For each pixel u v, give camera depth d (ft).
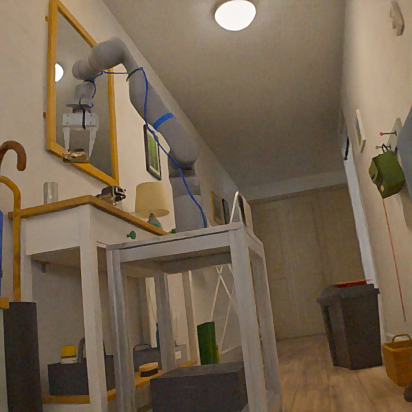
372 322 7.997
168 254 3.719
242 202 11.424
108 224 4.770
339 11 9.260
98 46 4.417
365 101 9.150
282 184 21.356
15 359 3.319
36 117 5.442
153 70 10.866
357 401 5.283
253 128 15.030
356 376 7.139
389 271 9.697
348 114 12.247
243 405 3.593
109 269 3.843
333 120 15.038
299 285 20.185
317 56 11.003
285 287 20.383
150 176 9.381
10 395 3.216
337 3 8.986
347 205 20.319
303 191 20.945
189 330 7.261
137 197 7.582
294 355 12.162
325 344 14.202
